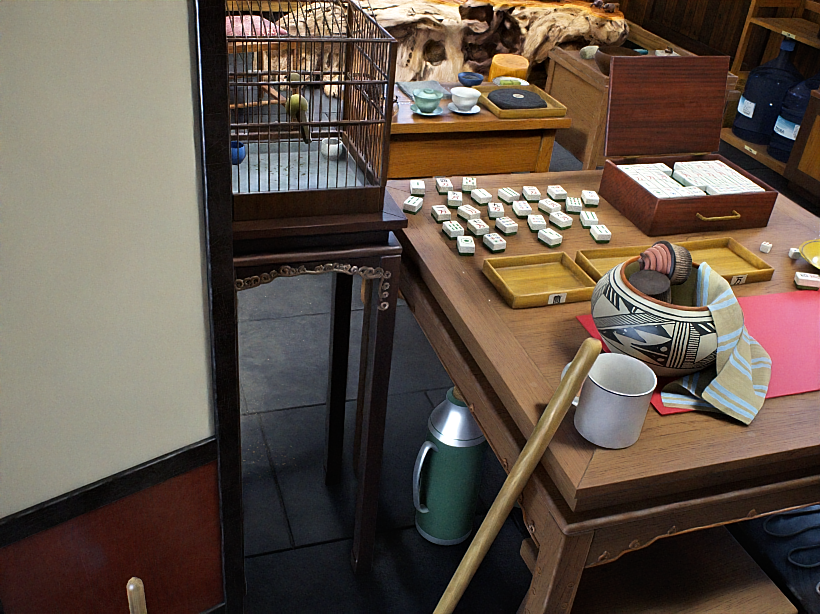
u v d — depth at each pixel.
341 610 1.670
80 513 1.173
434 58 4.373
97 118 0.927
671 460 0.993
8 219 0.918
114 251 1.019
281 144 1.451
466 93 2.451
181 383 1.187
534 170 2.579
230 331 1.186
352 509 1.903
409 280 1.447
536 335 1.200
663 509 1.018
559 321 1.238
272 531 1.828
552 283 1.323
